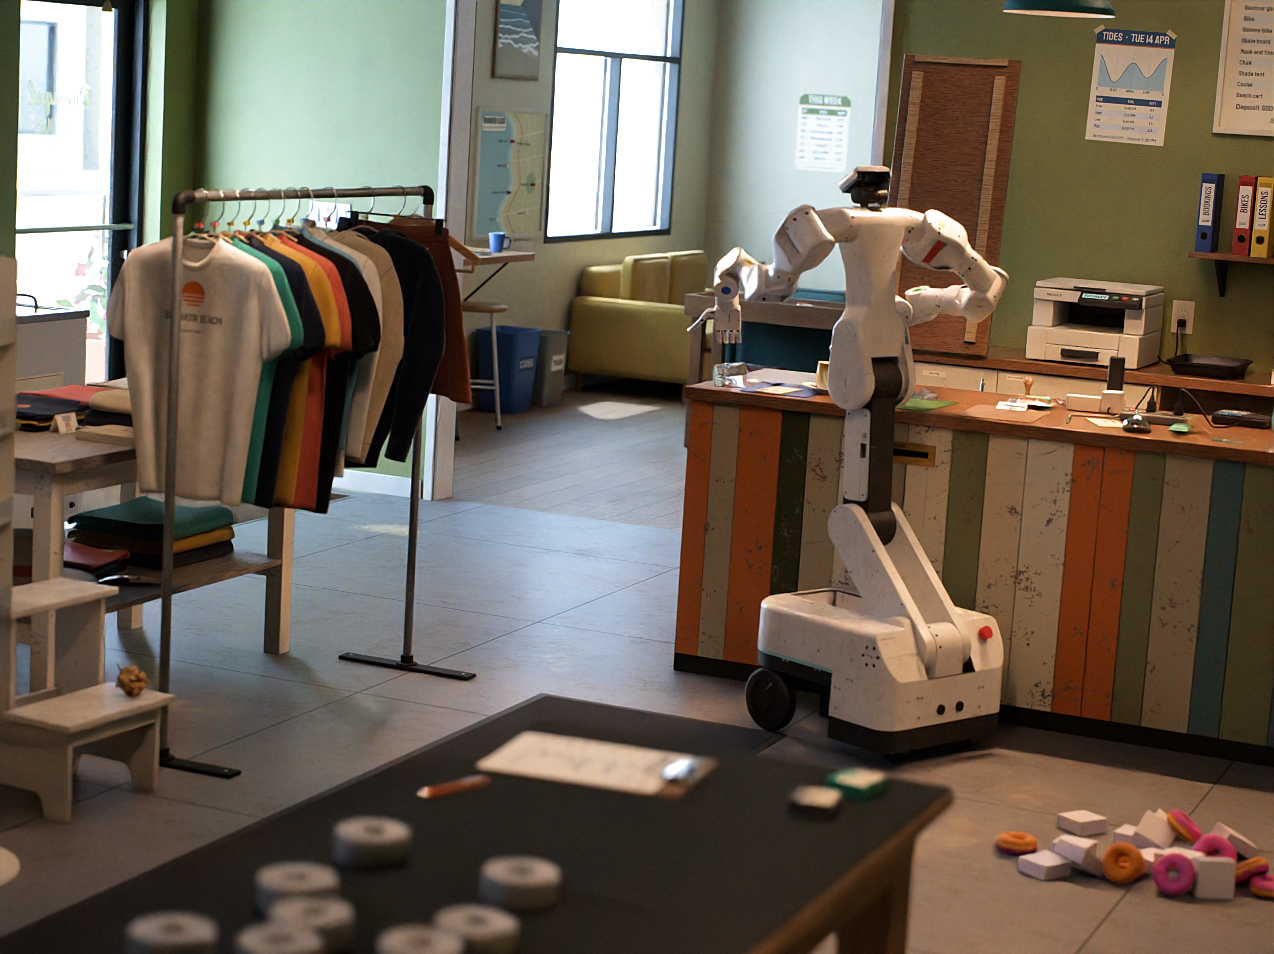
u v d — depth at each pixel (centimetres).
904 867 369.3
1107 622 723.7
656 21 1597.9
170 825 593.0
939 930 551.0
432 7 1043.4
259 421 638.8
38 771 592.1
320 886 300.3
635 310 1456.1
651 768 374.1
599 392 1487.4
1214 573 709.1
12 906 530.1
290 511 768.0
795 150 1632.9
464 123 1054.7
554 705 728.3
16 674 728.1
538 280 1439.3
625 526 1036.5
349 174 1069.5
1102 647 725.2
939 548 742.2
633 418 1379.0
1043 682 733.9
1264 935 561.1
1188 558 711.7
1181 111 920.9
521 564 941.0
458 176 1055.4
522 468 1175.7
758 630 769.4
